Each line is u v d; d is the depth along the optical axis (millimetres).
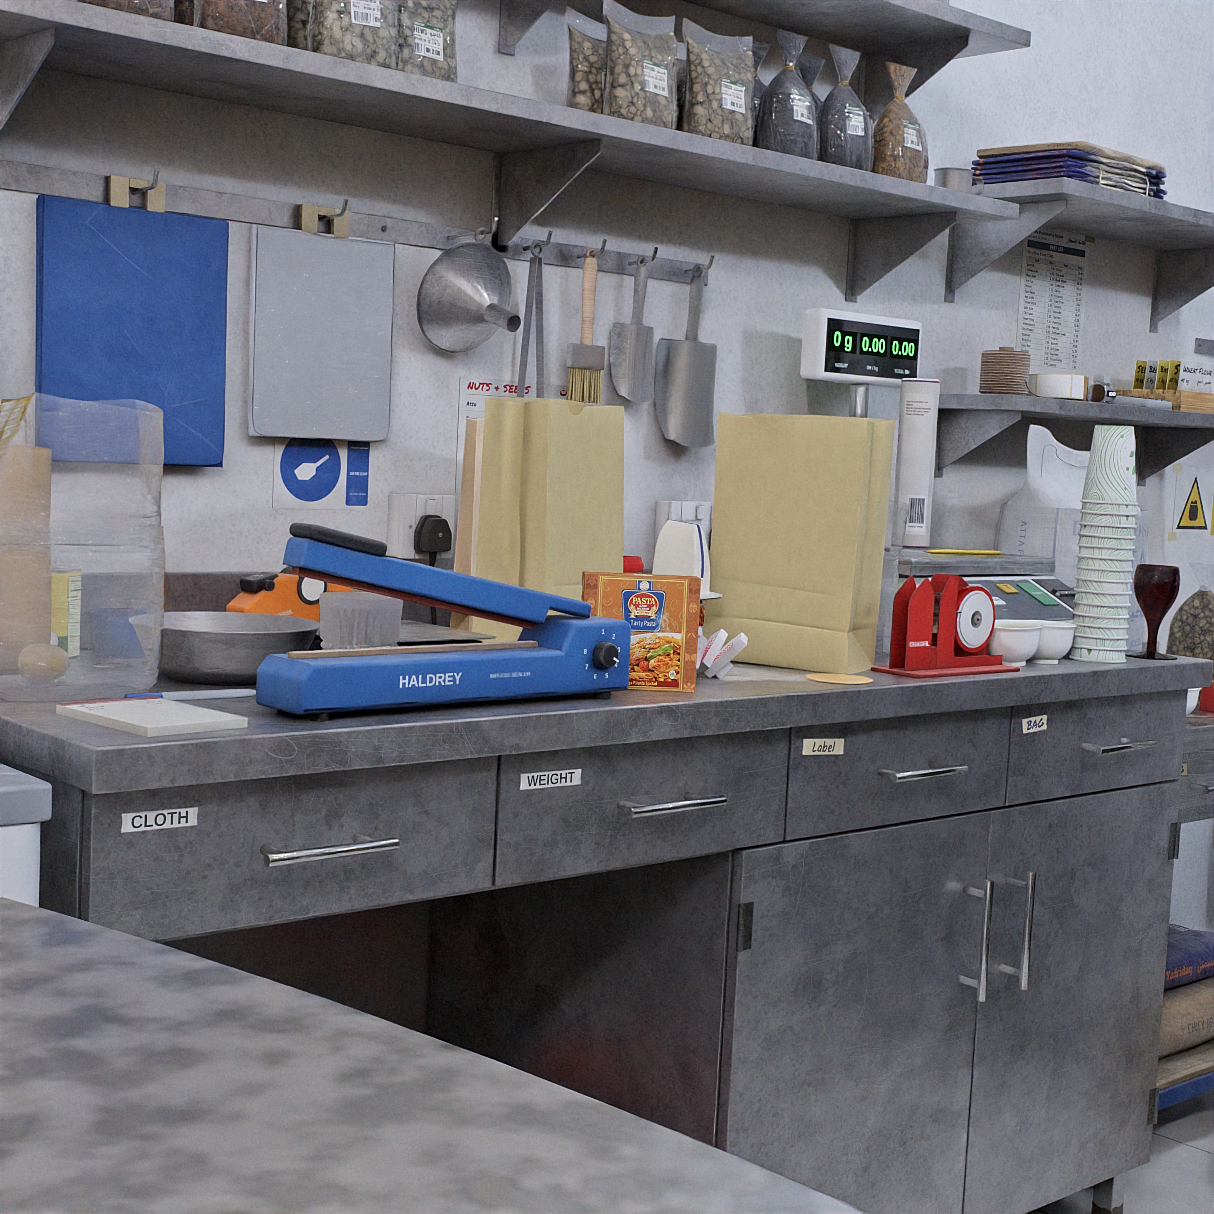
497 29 2452
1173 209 3112
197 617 2010
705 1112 2119
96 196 2092
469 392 2481
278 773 1603
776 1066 2140
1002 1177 2480
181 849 1580
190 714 1624
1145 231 3307
